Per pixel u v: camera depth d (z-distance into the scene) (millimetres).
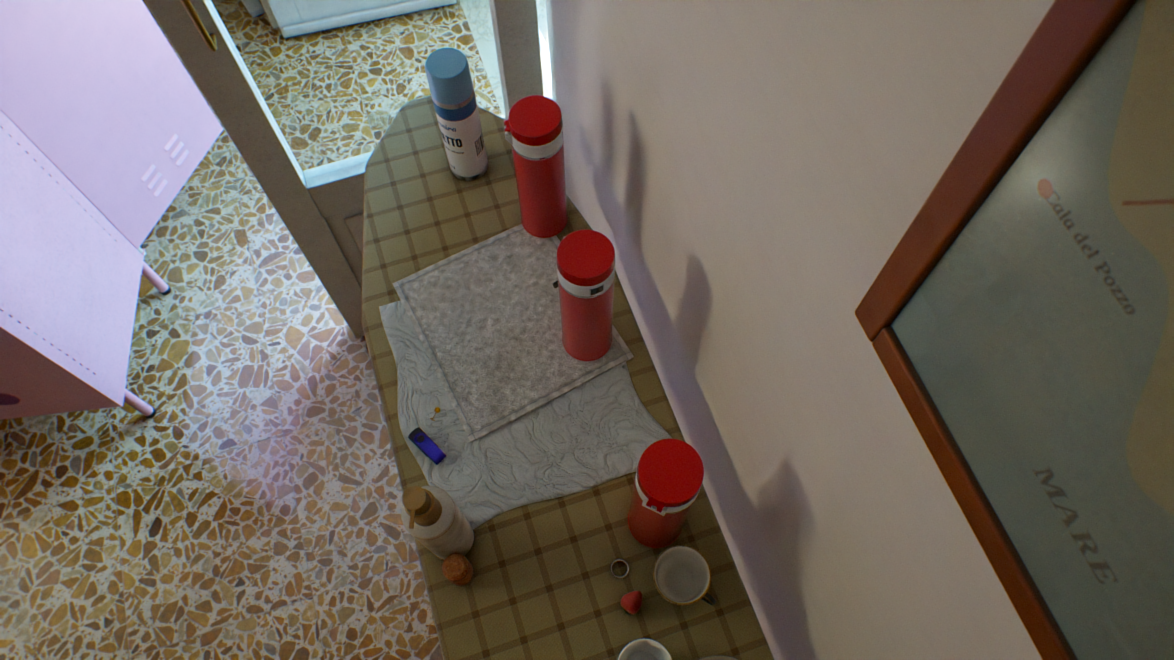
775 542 954
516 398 1044
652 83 883
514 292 1111
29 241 1557
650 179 1009
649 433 1025
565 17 1196
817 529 798
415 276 1123
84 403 1786
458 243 1151
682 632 924
